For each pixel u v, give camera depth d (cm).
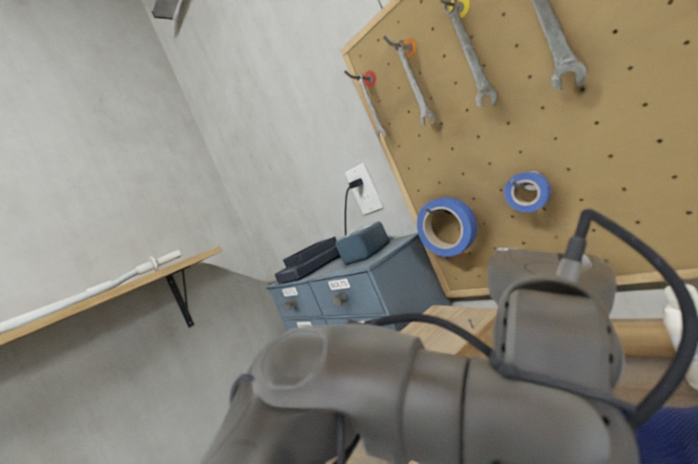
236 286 127.0
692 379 44.1
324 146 89.1
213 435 109.6
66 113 106.8
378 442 17.3
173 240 117.2
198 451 105.9
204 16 107.3
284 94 93.3
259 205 120.8
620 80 44.5
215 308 120.2
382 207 81.3
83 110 110.0
